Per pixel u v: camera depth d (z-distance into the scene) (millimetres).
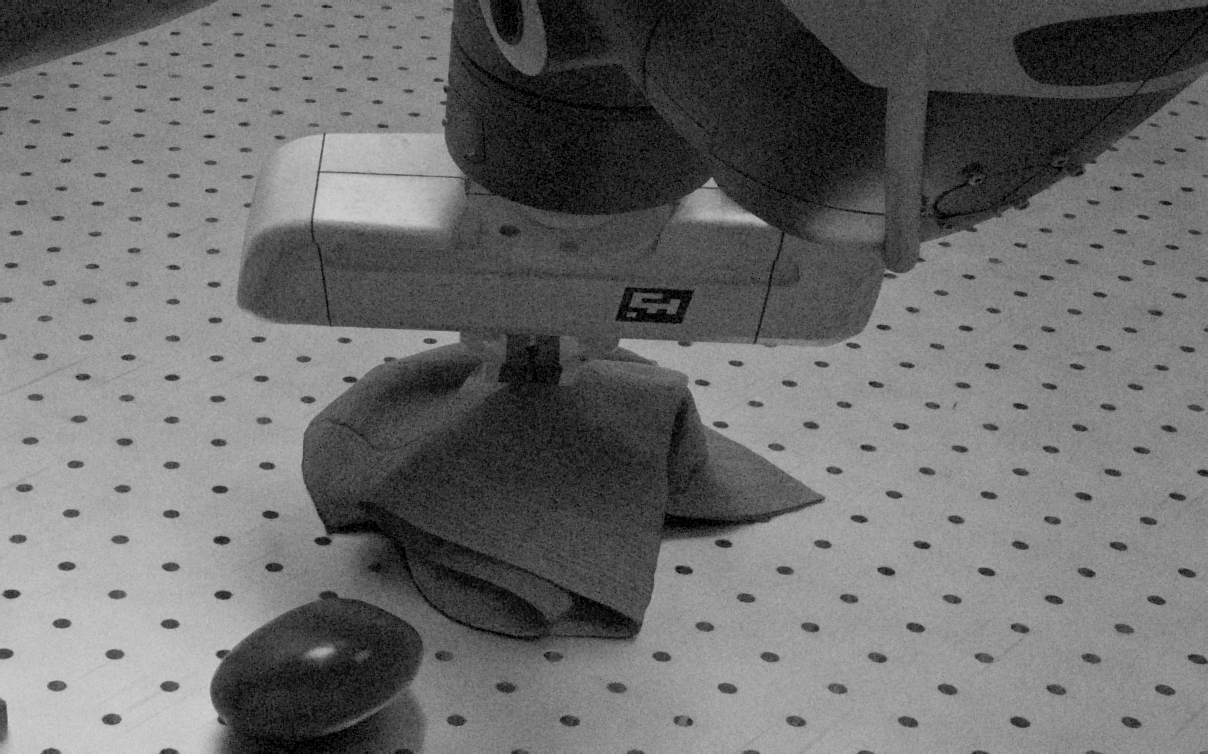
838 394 739
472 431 649
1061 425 724
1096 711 584
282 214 544
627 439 643
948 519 673
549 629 609
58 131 930
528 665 596
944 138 309
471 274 567
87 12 351
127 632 604
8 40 339
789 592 631
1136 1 273
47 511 659
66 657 593
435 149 555
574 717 576
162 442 698
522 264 563
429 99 976
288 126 942
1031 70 286
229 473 682
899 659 603
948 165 318
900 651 606
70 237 834
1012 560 650
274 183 556
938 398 739
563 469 639
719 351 765
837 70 301
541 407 637
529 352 638
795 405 731
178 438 700
